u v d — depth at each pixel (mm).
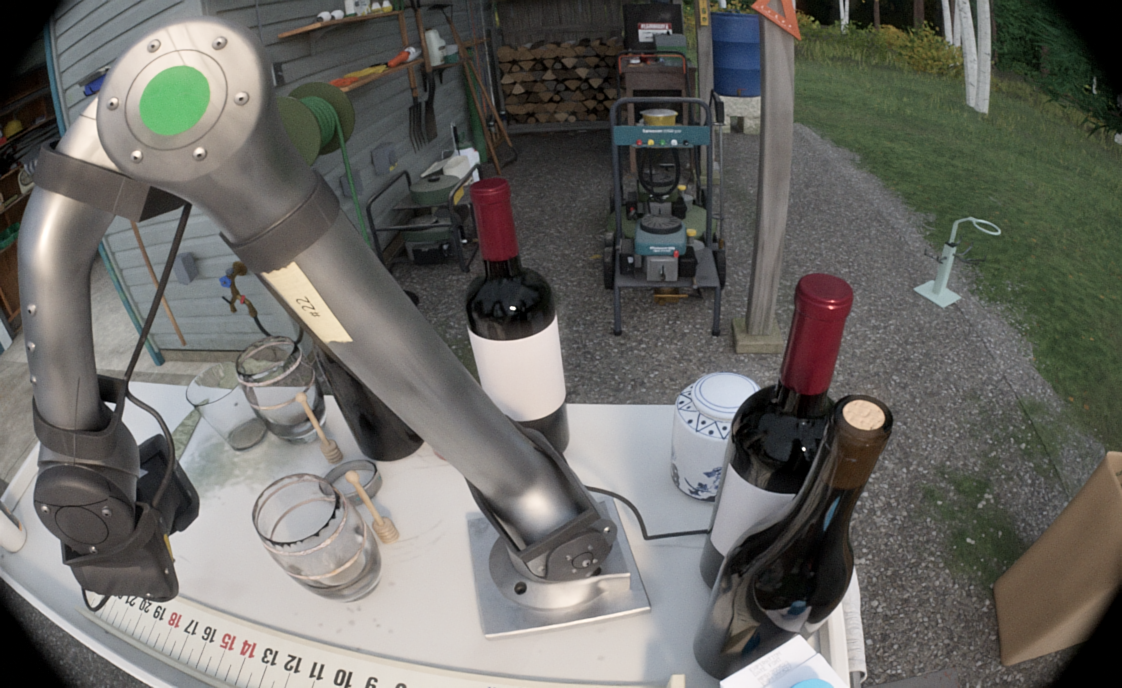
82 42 1262
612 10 4603
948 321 2138
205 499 548
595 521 345
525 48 4582
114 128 127
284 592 448
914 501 1408
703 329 2242
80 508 185
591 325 2328
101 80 1311
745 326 2137
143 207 158
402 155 3067
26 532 465
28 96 2502
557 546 343
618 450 586
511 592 424
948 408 1704
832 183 3604
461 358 2212
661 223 2130
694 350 2134
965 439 1567
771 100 1501
